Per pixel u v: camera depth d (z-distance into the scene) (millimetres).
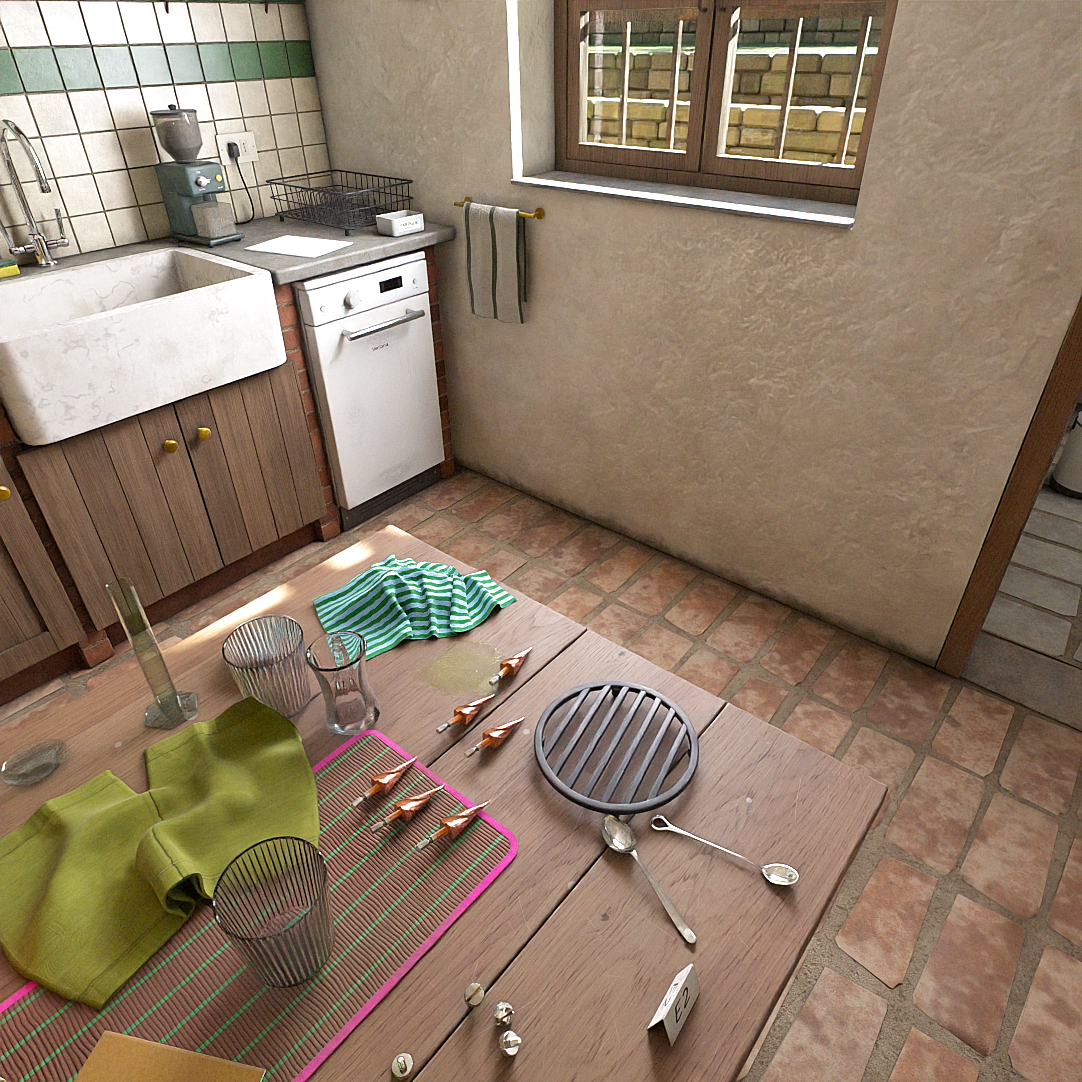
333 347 2198
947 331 1603
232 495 2145
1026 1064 1227
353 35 2319
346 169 2611
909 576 1911
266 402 2122
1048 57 1307
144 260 2143
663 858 717
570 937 656
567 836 738
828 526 1999
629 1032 593
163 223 2292
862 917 1433
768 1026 1279
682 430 2171
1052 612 2166
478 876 702
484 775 800
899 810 1626
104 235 2180
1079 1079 1208
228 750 825
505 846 727
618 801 771
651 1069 572
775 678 1963
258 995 618
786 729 1817
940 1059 1235
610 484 2457
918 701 1886
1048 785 1673
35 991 623
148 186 2223
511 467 2747
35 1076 572
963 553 1794
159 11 2088
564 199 2084
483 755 822
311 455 2309
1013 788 1669
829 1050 1248
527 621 1006
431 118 2264
